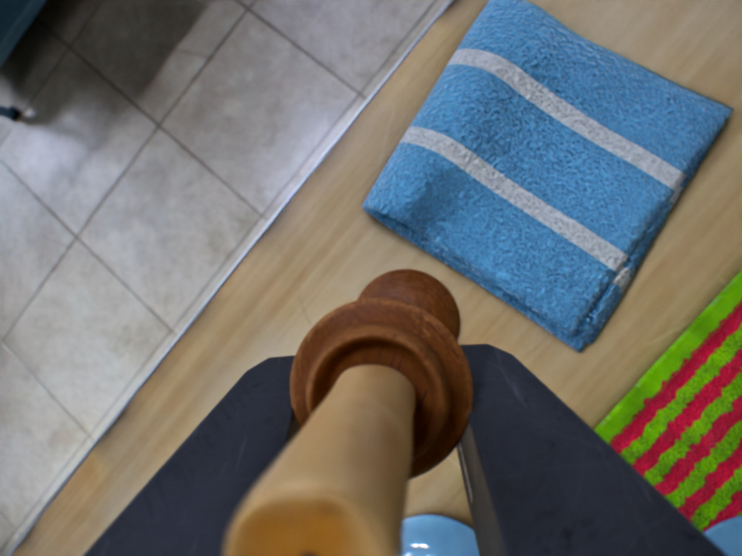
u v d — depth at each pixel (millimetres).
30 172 1138
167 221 1066
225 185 1043
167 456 240
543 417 81
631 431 197
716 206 197
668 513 62
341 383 68
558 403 84
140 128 1085
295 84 1019
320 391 83
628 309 203
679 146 193
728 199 196
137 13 1095
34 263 1129
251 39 1040
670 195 194
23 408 1125
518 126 204
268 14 1035
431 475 216
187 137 1062
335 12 1007
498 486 69
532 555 58
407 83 222
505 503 66
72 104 1120
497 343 212
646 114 197
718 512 190
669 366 195
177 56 1072
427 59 221
